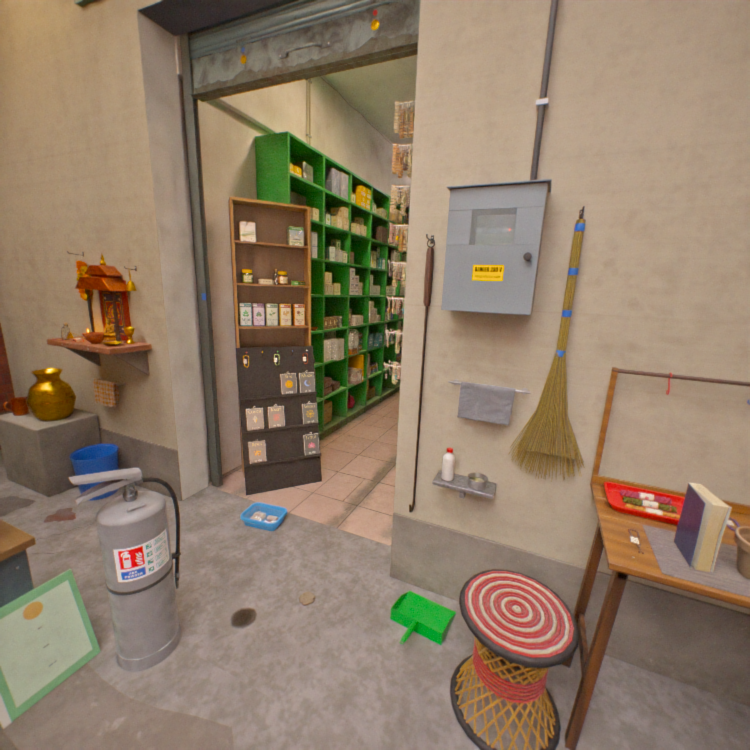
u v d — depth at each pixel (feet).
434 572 5.601
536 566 4.937
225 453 8.955
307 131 9.889
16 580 4.011
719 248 3.609
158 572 4.294
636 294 3.949
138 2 5.813
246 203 7.784
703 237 3.641
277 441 8.396
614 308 4.053
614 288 4.018
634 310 3.983
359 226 11.663
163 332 7.056
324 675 4.407
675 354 3.913
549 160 4.030
